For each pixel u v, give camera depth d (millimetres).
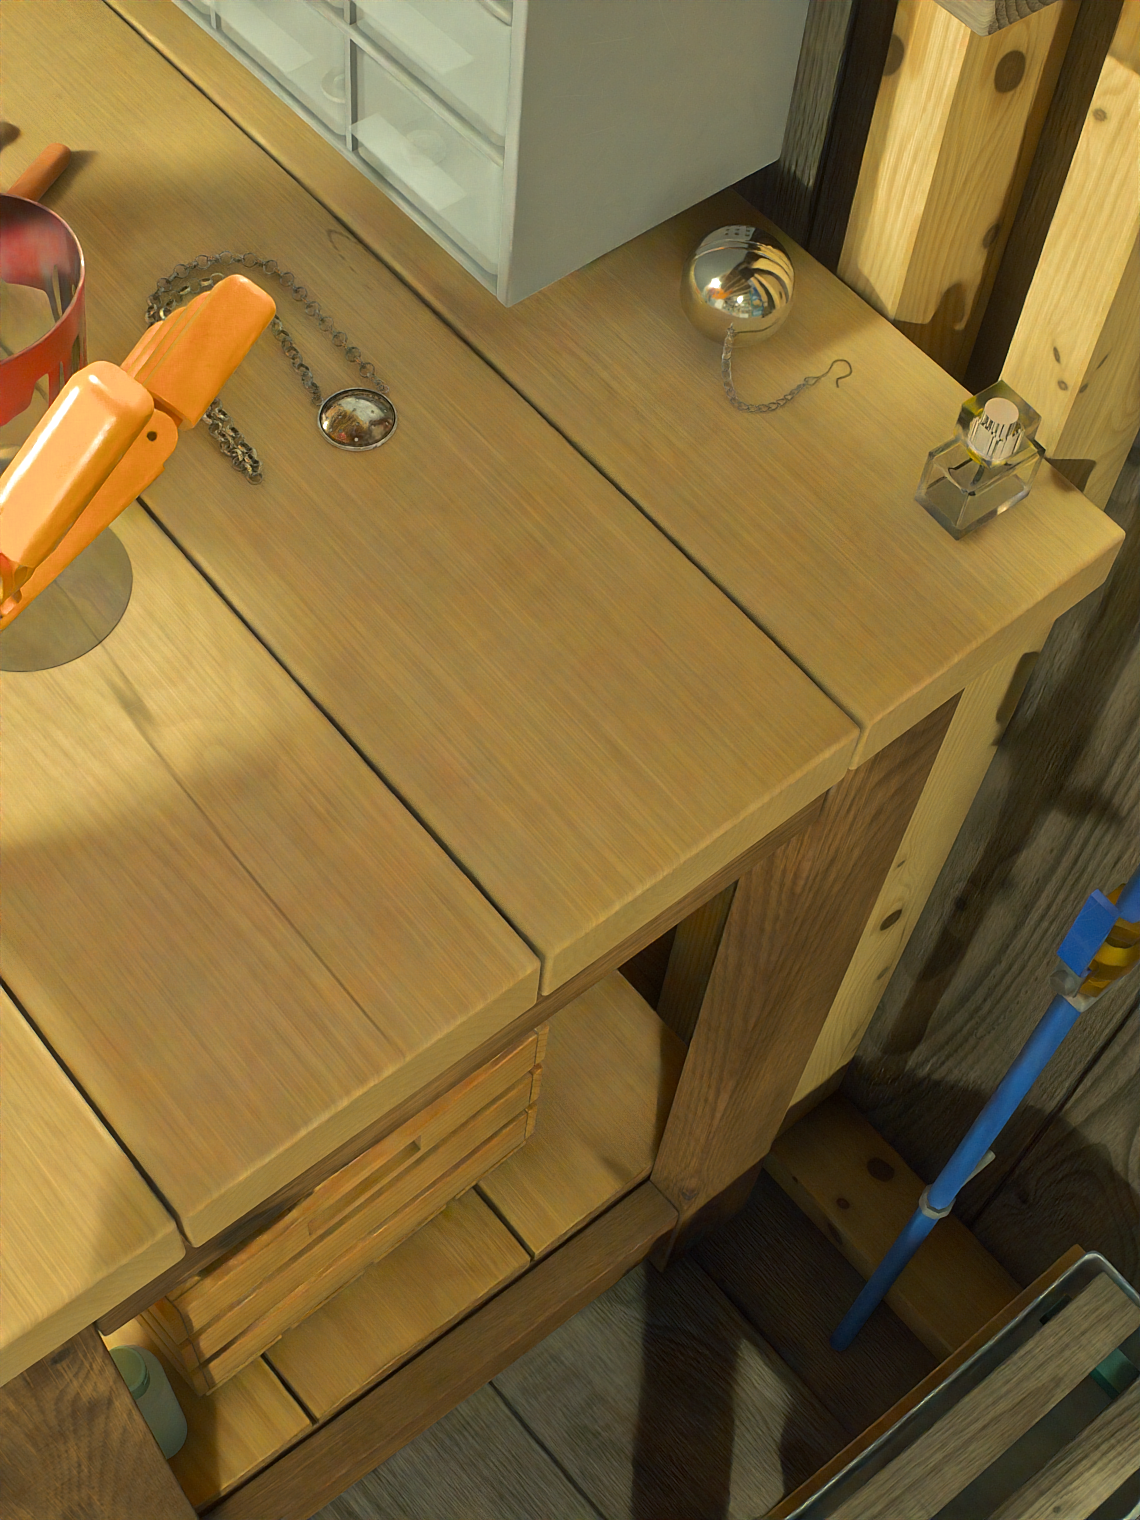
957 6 637
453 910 775
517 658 833
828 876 1077
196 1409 1385
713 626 846
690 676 833
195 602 839
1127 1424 1183
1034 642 1106
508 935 772
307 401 894
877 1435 1210
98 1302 713
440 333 918
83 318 700
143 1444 1000
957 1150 1232
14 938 759
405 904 776
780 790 811
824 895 1100
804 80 1021
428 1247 1454
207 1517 1366
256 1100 733
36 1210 708
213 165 966
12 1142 720
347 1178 1261
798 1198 1649
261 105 989
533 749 812
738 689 831
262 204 954
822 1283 1629
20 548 296
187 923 767
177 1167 719
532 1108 1437
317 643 832
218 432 878
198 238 941
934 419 909
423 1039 749
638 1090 1523
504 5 754
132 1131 725
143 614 834
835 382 916
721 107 872
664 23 800
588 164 839
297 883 778
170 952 760
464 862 787
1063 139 899
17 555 297
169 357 385
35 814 786
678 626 845
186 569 847
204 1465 1366
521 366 910
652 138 856
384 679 825
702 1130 1366
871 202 907
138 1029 744
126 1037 742
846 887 1120
